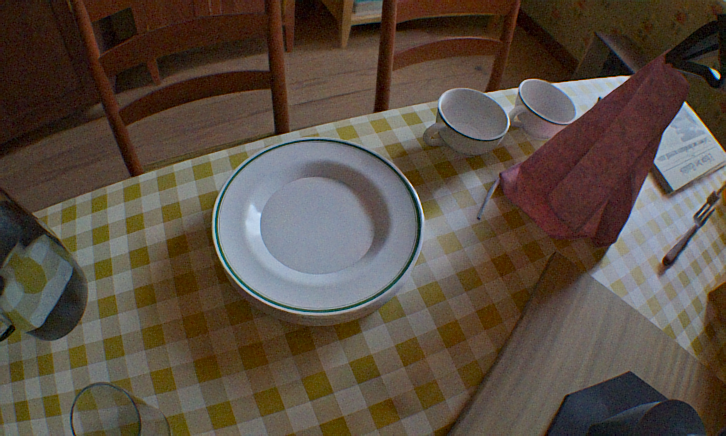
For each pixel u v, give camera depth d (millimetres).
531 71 1902
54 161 1403
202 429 317
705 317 397
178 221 427
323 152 435
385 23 754
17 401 296
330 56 1807
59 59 1192
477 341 379
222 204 390
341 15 1691
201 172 463
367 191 421
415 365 364
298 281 357
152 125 1522
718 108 1139
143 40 629
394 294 379
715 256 453
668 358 349
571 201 395
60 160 1407
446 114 511
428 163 492
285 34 1709
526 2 2048
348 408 340
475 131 518
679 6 1132
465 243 436
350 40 1891
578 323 371
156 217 427
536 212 455
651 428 235
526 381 339
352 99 1653
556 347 357
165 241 413
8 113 1234
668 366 344
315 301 346
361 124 519
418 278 411
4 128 1268
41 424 290
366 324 383
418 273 414
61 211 422
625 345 358
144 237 413
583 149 395
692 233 453
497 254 432
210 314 376
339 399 343
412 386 353
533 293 395
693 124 609
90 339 347
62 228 410
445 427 333
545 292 389
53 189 1330
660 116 279
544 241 445
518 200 457
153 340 356
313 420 332
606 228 453
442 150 505
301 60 1778
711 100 1163
